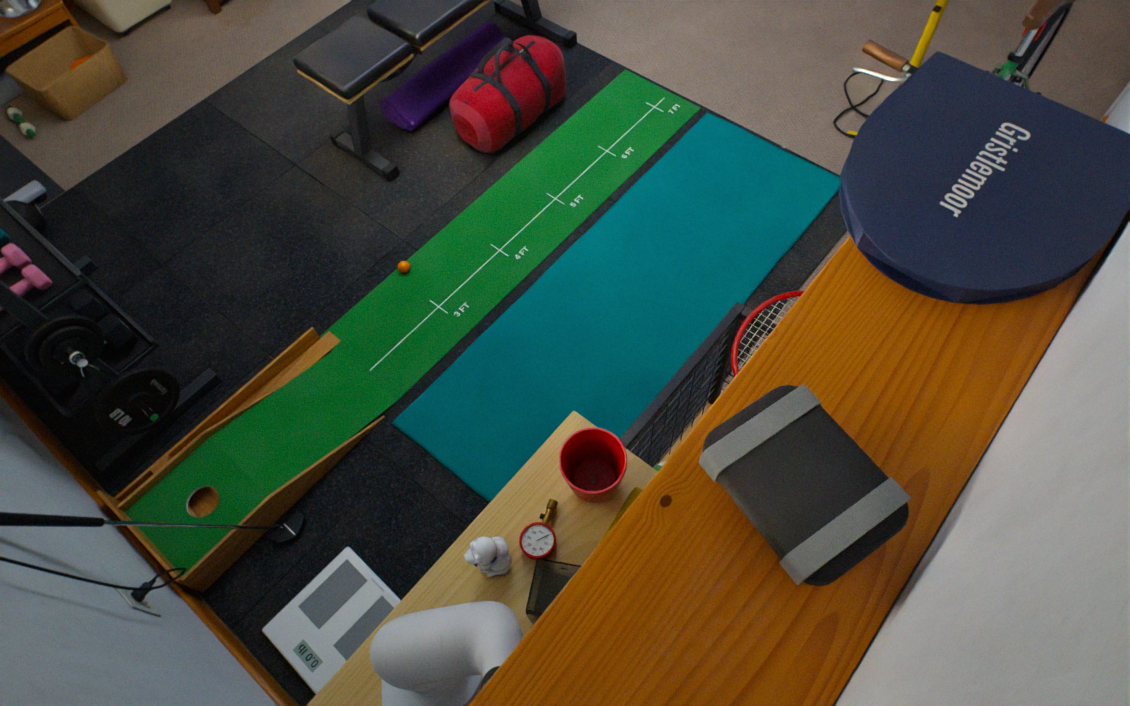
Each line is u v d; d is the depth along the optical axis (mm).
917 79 937
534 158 2776
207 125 2945
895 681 491
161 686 1329
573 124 2860
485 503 2108
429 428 2229
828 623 640
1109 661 260
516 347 2360
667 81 2976
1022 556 419
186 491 2062
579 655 635
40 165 2877
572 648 638
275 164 2821
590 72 3014
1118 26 3037
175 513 2031
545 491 1189
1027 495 489
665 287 2455
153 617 1620
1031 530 434
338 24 3237
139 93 3067
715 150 2760
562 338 2371
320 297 2496
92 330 1844
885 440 723
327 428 2197
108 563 1693
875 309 800
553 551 1140
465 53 2950
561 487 1191
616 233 2579
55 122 2998
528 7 3047
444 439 2208
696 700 614
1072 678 277
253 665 1865
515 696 621
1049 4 1866
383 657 810
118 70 3054
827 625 639
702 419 742
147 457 2223
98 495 2096
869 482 644
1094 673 264
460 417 2243
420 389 2303
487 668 757
